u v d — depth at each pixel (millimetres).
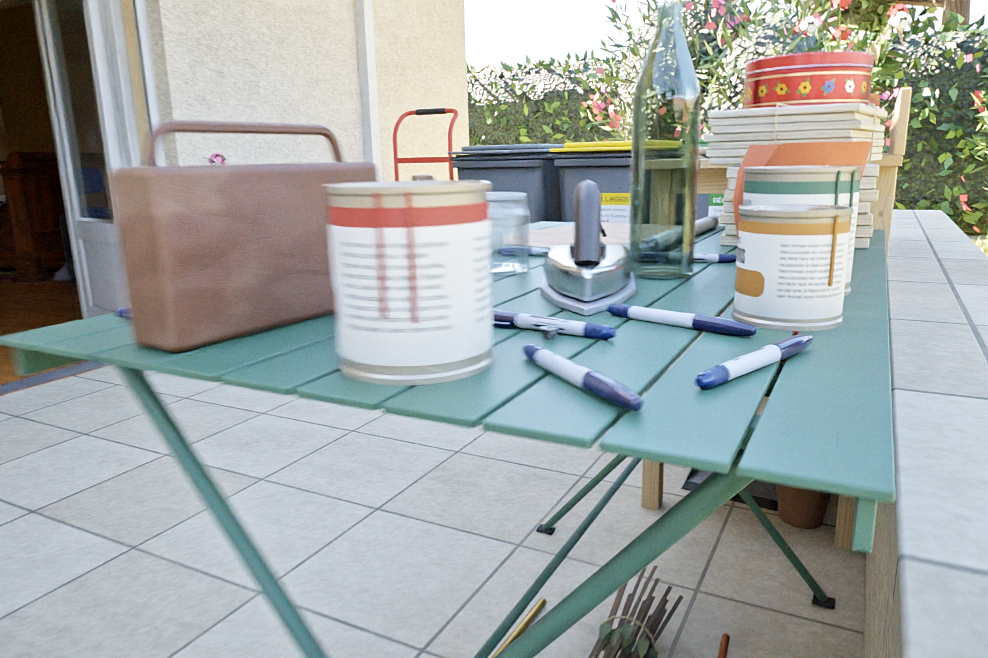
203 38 3216
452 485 1933
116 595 1471
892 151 1493
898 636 427
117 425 2438
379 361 457
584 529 984
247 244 580
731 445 351
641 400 391
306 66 3800
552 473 1993
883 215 1405
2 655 1298
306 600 1440
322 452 2172
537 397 428
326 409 2549
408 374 456
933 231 2387
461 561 1567
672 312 597
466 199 448
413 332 449
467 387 449
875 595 1023
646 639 1216
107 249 3510
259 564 616
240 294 580
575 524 1714
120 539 1692
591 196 683
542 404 415
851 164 831
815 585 1387
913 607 433
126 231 539
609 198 3059
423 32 4717
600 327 556
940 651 395
